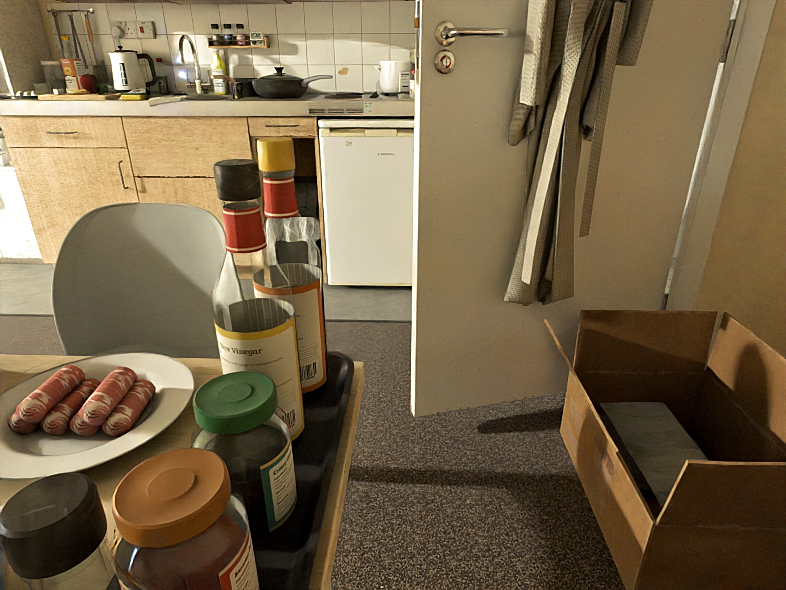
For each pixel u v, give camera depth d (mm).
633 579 1086
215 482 280
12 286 2683
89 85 2503
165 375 553
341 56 2761
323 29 2711
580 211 1409
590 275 1507
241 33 2735
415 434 1599
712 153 1396
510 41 1177
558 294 1415
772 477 911
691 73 1327
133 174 2501
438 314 1426
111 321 1198
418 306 1399
